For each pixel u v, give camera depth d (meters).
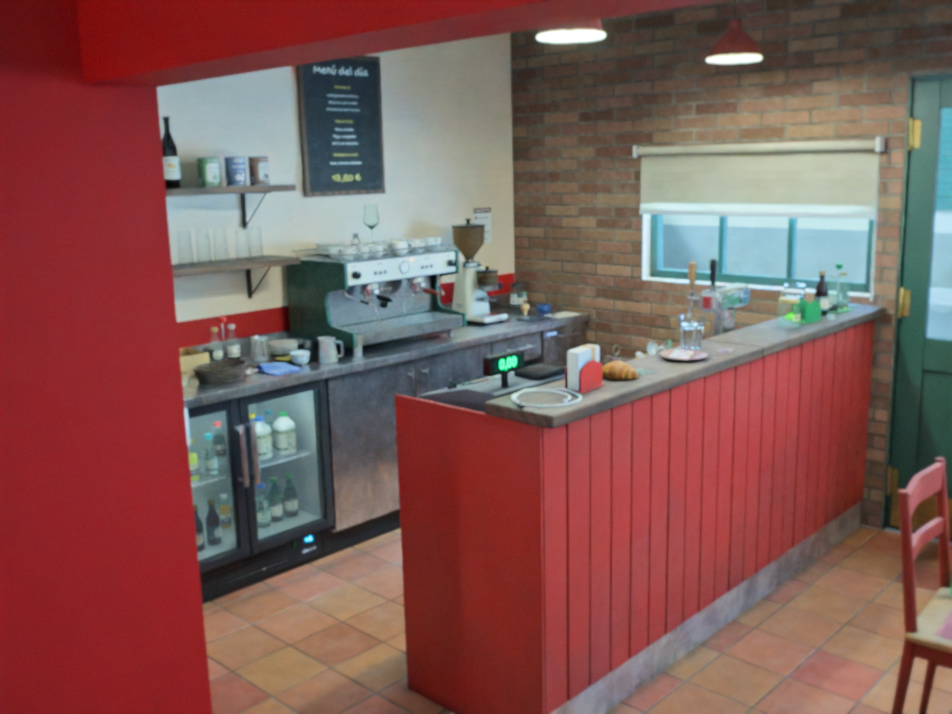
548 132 5.473
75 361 1.813
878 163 4.220
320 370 4.065
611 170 5.217
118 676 1.956
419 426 2.945
